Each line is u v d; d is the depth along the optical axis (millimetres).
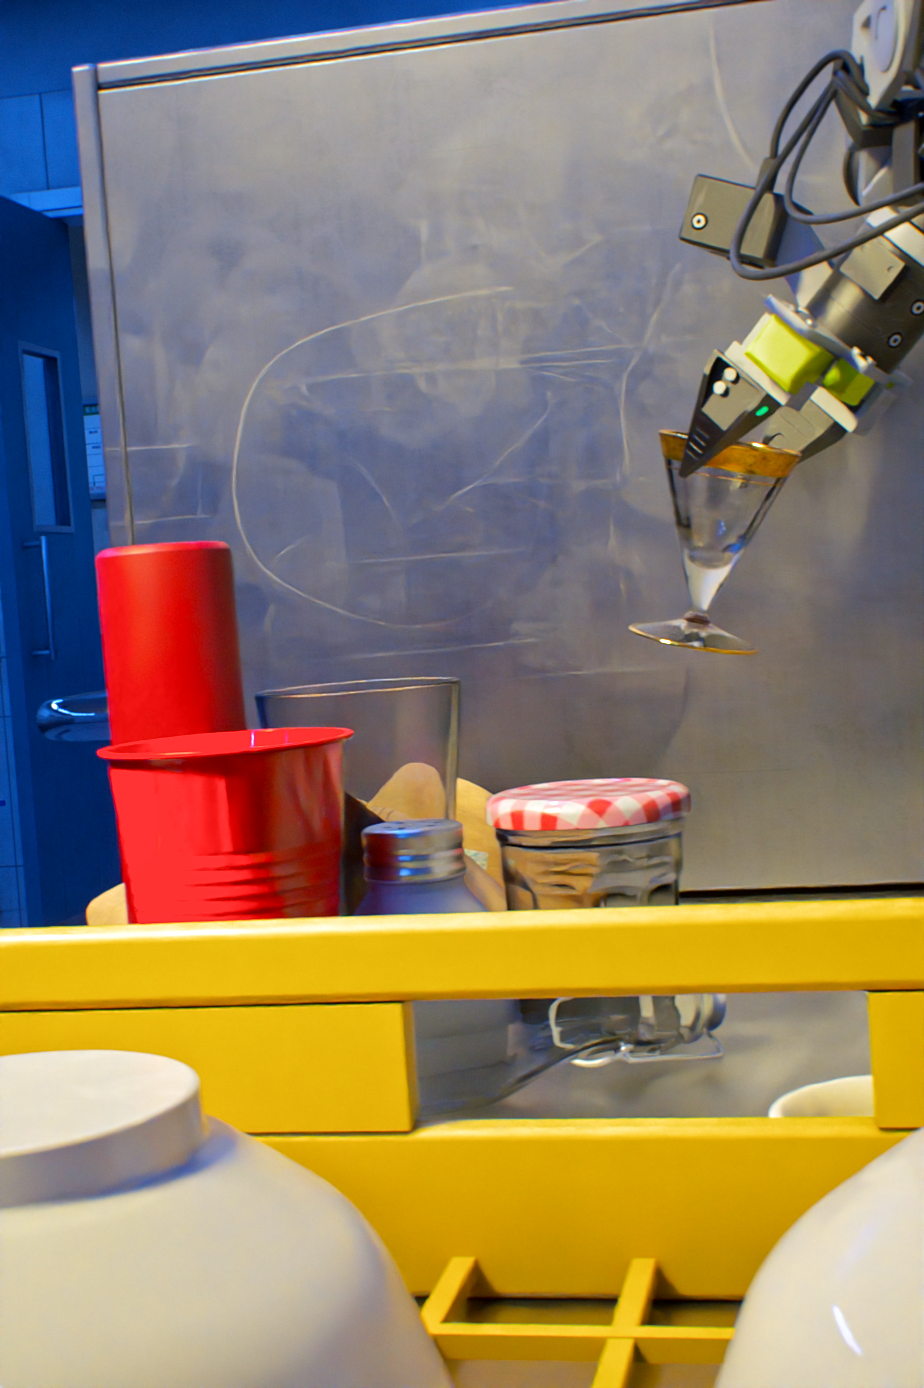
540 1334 437
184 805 658
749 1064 708
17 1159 339
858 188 929
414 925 489
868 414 954
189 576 741
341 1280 355
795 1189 472
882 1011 465
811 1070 693
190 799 657
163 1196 348
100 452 6239
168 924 509
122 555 741
